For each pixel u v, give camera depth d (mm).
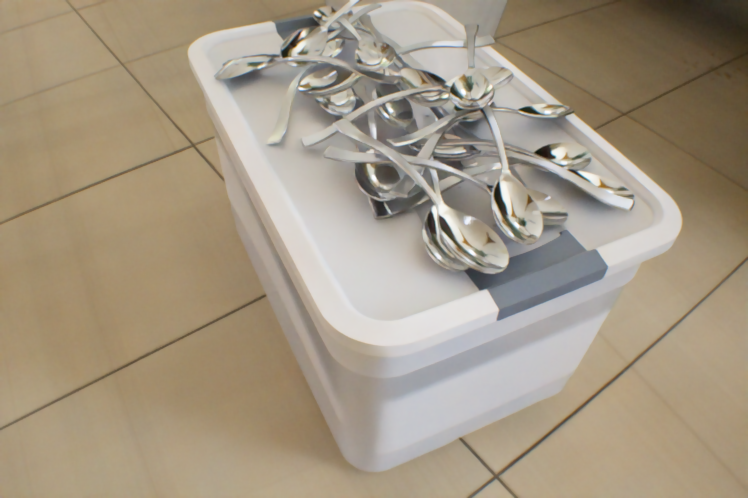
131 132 915
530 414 597
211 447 563
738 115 1020
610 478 548
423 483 545
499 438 578
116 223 774
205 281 709
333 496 534
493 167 460
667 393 615
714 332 674
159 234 762
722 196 853
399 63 549
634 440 577
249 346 647
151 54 1094
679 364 642
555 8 1297
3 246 738
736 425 587
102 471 538
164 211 793
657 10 1334
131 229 767
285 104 525
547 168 447
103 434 565
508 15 1255
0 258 723
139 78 1031
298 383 617
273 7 1245
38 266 716
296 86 535
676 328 677
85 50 1106
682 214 820
